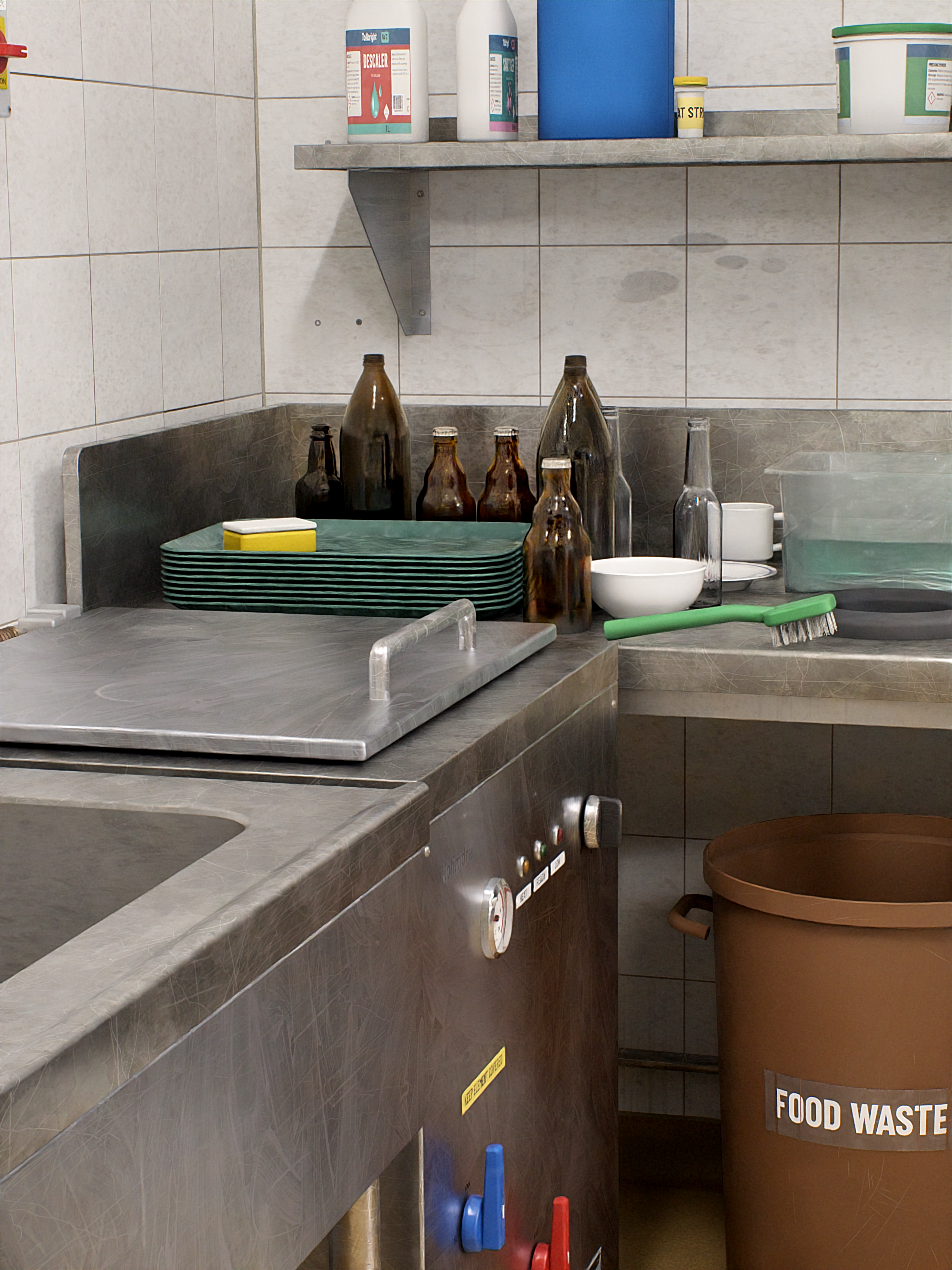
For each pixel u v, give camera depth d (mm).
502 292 3407
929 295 3247
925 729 3339
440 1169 2072
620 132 3111
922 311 3253
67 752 2093
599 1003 2587
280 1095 1653
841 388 3298
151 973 1459
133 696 2215
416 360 3458
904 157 2954
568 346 3393
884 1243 2767
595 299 3372
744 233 3302
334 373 3494
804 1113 2771
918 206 3233
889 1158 2747
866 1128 2744
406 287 3418
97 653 2434
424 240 3422
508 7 3181
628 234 3346
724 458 3306
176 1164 1491
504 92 3171
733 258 3311
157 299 3176
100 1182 1390
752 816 3425
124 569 2966
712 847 2948
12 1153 1287
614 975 2646
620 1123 3547
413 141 3227
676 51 3289
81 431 2980
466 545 3027
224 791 1945
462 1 3359
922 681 2573
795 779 3400
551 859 2380
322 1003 1724
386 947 1852
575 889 2473
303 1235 1705
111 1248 1408
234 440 3277
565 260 3375
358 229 3451
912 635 2705
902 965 2702
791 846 3054
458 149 3105
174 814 1899
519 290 3400
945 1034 2721
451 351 3441
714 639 2726
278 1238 1660
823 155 2980
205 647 2461
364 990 1808
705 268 3324
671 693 2690
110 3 3015
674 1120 3524
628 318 3364
